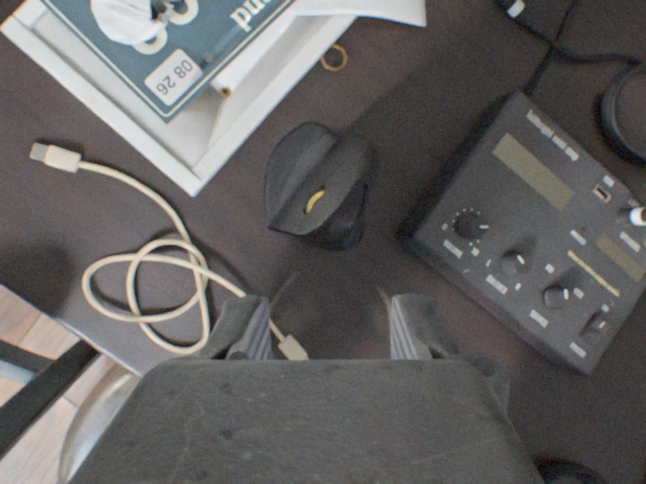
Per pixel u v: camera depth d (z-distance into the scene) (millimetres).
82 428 959
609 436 505
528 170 426
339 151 411
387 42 457
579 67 493
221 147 415
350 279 454
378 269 459
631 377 509
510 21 479
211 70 412
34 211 406
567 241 434
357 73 453
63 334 1130
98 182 415
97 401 968
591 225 439
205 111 418
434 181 456
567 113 491
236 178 435
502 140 422
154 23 378
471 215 411
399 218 462
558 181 432
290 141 439
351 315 455
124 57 400
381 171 458
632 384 509
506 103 425
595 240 439
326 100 448
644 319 510
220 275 434
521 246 427
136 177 420
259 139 438
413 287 465
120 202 418
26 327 1116
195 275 425
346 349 455
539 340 435
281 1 421
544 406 491
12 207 403
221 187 433
